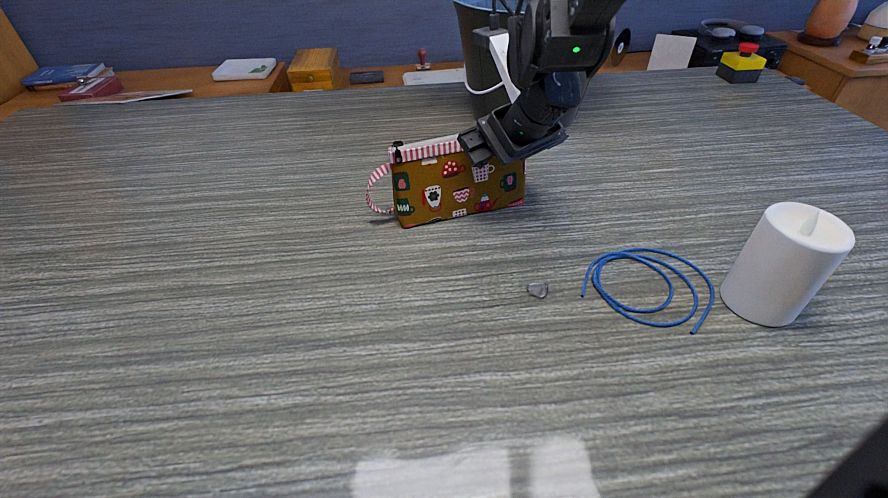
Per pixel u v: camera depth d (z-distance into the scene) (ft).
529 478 1.261
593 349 1.591
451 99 3.359
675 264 1.914
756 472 1.256
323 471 1.292
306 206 2.328
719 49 4.386
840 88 4.423
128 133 3.063
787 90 3.311
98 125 3.178
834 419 1.368
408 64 5.131
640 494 1.221
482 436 1.358
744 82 3.433
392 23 4.820
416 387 1.494
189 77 4.608
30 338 1.702
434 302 1.785
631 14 4.992
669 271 1.883
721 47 4.414
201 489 1.263
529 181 2.452
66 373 1.575
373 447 1.342
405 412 1.426
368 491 1.247
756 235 1.552
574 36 1.212
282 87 4.729
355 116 3.173
